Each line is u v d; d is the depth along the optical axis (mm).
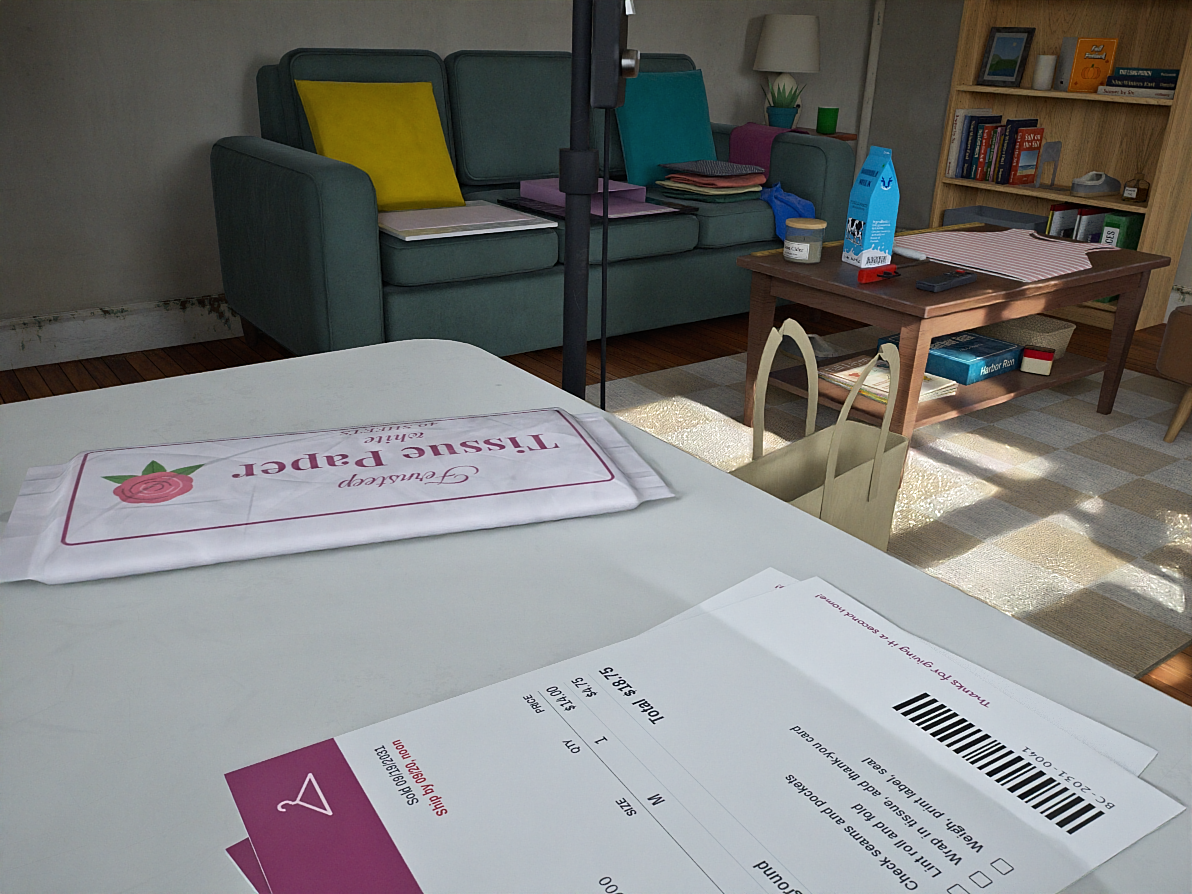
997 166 3810
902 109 4369
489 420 480
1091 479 2301
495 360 613
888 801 266
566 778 270
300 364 595
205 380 564
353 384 565
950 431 2558
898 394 2137
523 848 247
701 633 337
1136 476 2325
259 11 2900
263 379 568
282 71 2763
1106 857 250
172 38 2791
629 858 245
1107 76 3403
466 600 356
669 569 381
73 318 2861
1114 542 2013
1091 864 247
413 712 294
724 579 375
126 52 2736
